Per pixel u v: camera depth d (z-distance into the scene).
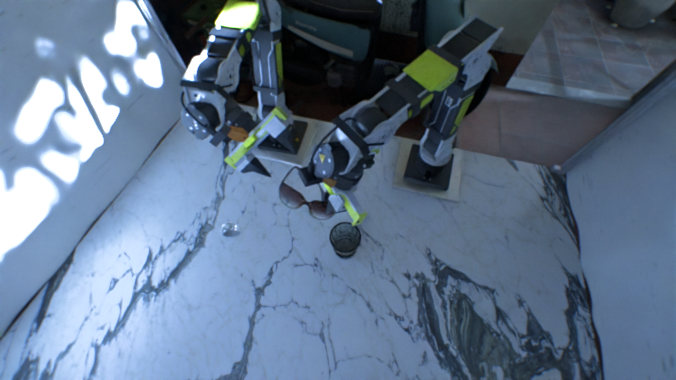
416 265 0.728
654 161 0.599
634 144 0.656
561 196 0.842
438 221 0.796
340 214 0.806
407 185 0.847
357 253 0.745
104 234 0.769
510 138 2.039
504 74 2.258
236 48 0.539
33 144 0.612
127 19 0.752
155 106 0.900
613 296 0.630
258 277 0.710
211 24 2.116
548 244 0.761
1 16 0.525
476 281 0.708
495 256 0.742
